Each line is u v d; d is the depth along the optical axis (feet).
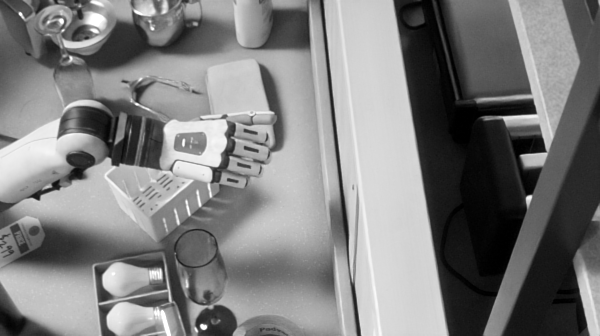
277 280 4.259
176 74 4.654
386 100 3.314
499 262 4.286
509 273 2.201
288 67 4.758
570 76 2.178
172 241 4.266
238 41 4.759
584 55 1.515
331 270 4.316
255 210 4.390
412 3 5.083
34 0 4.601
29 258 4.131
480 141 4.067
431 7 4.907
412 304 3.003
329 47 4.409
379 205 3.133
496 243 4.119
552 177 1.776
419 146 4.717
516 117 4.143
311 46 4.656
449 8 4.661
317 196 4.465
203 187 4.244
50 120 4.447
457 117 4.456
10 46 4.605
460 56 4.541
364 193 3.145
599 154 1.648
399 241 3.088
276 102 4.657
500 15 4.678
